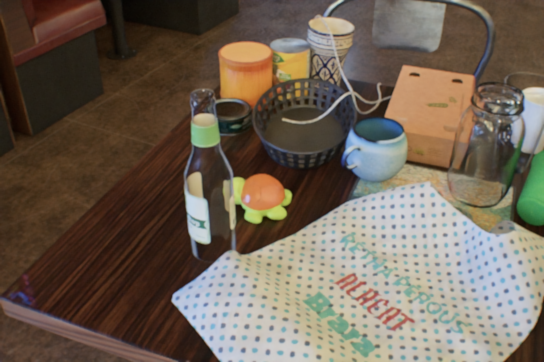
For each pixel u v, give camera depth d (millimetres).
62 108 2556
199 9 3338
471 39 3461
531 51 3330
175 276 719
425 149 919
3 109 2257
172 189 870
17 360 1497
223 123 988
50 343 1547
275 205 807
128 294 692
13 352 1518
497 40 3460
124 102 2712
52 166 2259
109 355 1520
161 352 623
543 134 942
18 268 1784
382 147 830
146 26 3552
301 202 849
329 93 1071
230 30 3507
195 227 712
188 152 957
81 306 674
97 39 3370
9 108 2401
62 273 719
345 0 1585
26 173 2216
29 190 2125
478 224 807
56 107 2521
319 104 1084
